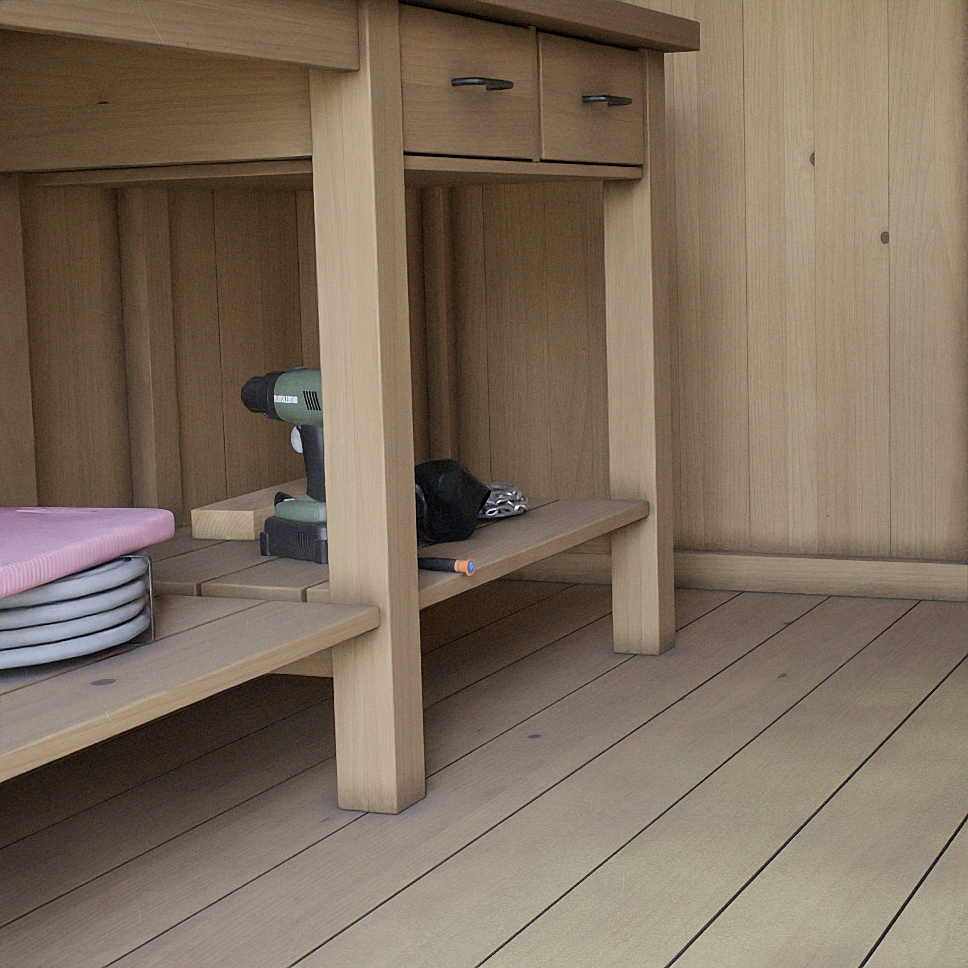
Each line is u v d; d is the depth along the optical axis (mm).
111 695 1667
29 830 2046
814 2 3133
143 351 2616
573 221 3347
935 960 1611
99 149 2121
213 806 2113
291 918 1757
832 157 3152
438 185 2749
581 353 3371
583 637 2936
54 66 2131
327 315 2017
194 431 2789
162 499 2647
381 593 2032
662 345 2768
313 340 2954
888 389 3161
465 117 2182
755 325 3240
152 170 2164
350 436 2024
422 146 2087
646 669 2709
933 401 3135
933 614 3026
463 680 2674
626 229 2729
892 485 3179
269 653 1834
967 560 3143
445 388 3441
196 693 1723
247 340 2910
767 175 3200
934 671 2643
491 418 3457
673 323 3297
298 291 3044
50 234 2478
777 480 3257
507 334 3424
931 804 2042
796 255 3197
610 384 2767
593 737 2353
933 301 3115
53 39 2127
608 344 2761
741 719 2418
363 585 2039
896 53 3091
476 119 2208
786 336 3220
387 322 2011
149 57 2081
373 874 1871
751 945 1657
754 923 1709
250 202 2908
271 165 2102
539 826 2007
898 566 3149
